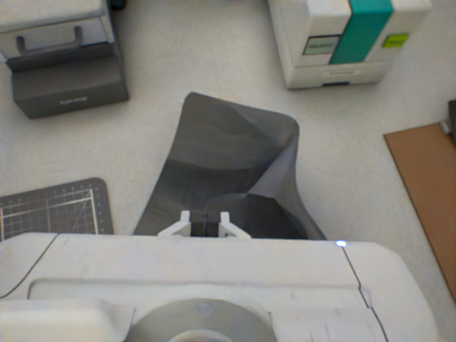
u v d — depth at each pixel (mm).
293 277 176
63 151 474
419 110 513
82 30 424
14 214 441
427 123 506
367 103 514
